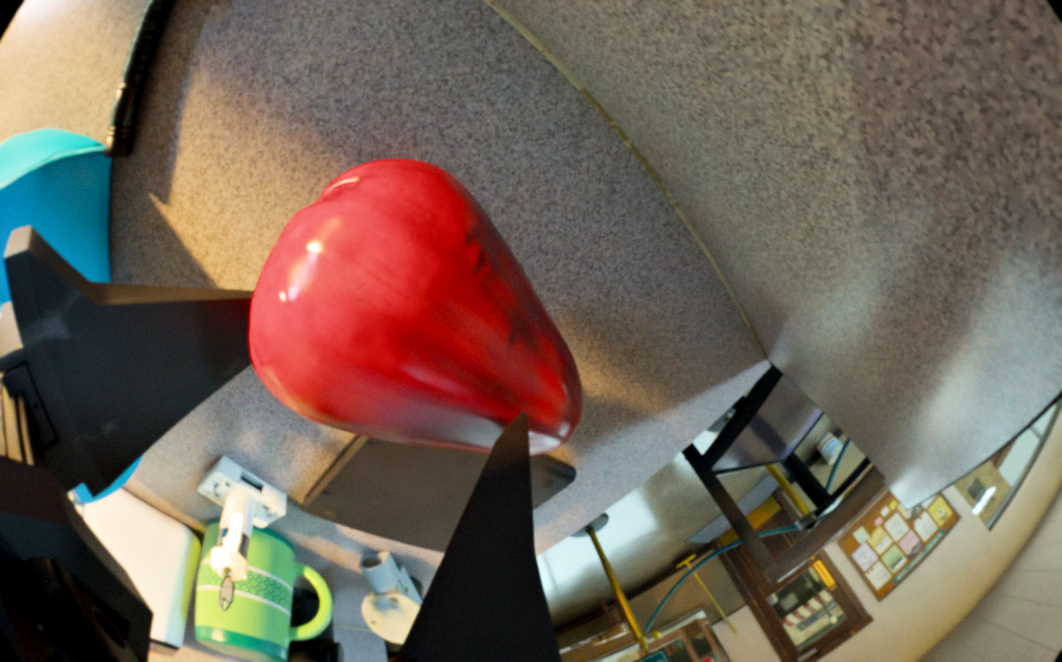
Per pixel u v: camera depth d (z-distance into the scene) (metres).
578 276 0.184
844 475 3.082
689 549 3.745
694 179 0.131
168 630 0.113
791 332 0.172
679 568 3.960
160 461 0.161
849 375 0.132
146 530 0.152
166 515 0.184
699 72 0.069
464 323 0.060
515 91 0.128
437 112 0.124
